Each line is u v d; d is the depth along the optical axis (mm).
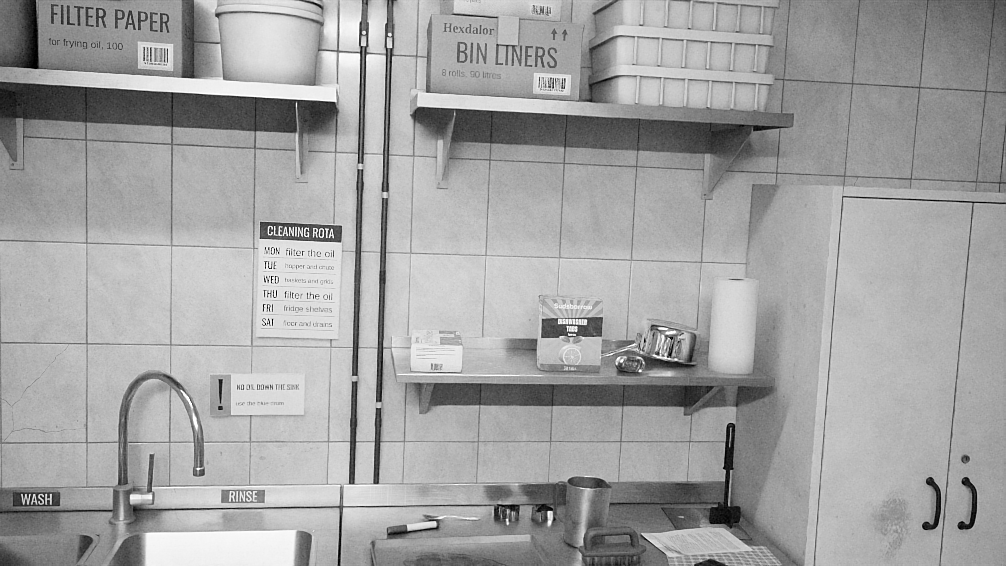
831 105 2614
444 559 2182
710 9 2241
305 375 2472
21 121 2296
